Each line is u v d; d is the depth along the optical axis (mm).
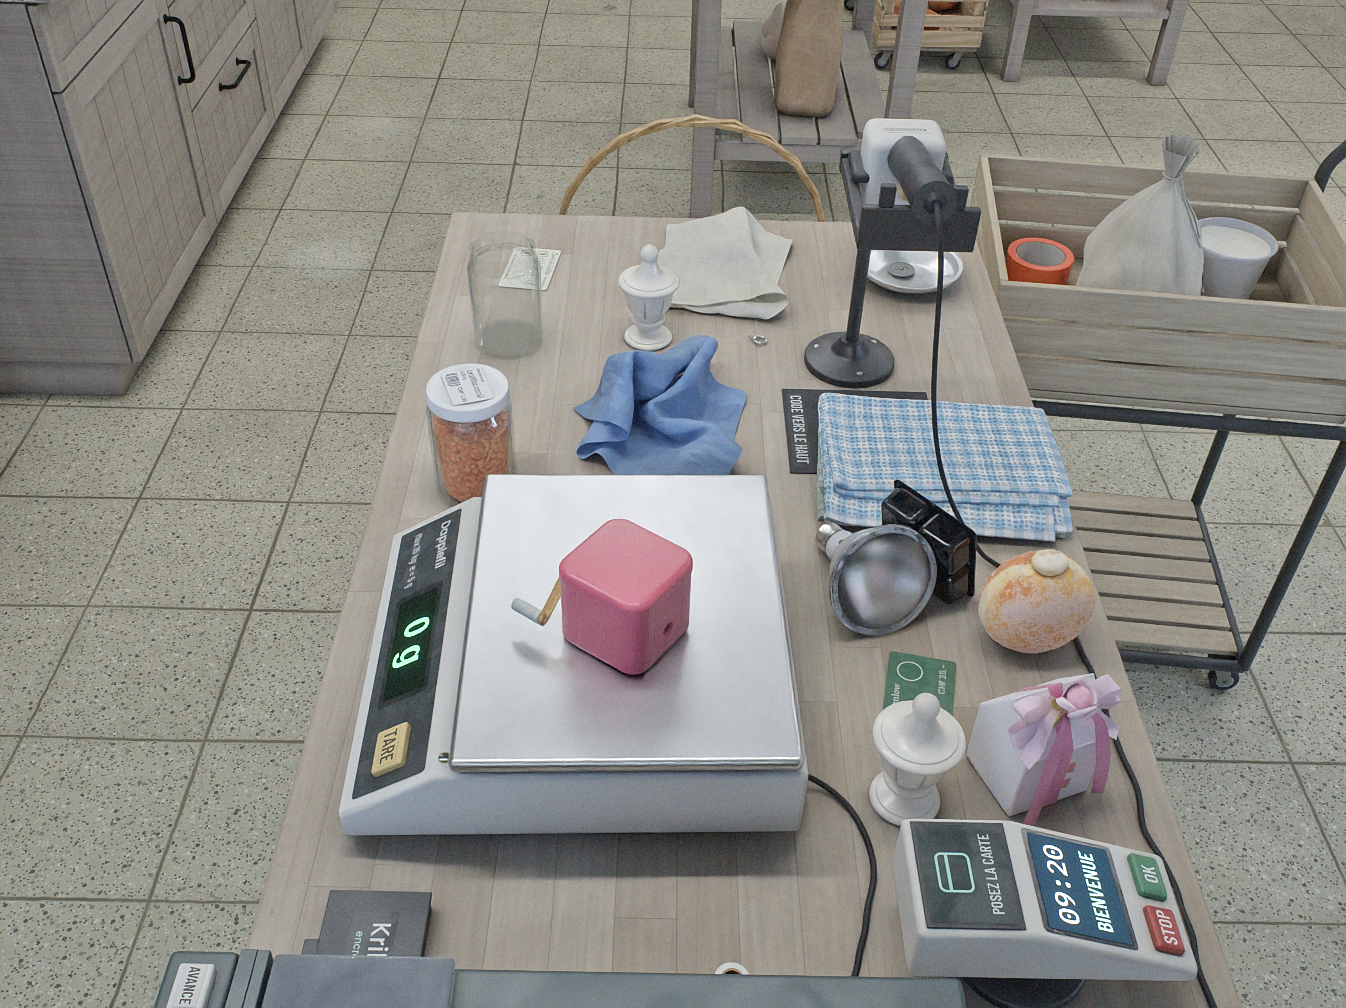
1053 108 4106
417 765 871
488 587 961
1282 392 1832
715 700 883
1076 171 2066
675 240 1552
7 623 2302
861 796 947
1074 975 793
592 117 3964
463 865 894
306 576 2412
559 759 842
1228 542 2554
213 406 2802
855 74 3616
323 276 3220
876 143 1064
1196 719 2206
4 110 2371
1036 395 1881
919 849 808
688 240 1545
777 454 1249
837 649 1057
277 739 2122
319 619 2329
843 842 916
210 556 2446
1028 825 833
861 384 1334
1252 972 1852
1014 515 1163
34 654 2248
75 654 2250
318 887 878
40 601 2345
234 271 3227
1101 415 1872
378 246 3339
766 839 916
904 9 3071
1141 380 1845
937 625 1081
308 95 4030
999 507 1168
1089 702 869
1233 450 2780
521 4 4672
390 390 2864
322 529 2512
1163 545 2379
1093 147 3898
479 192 3576
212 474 2629
